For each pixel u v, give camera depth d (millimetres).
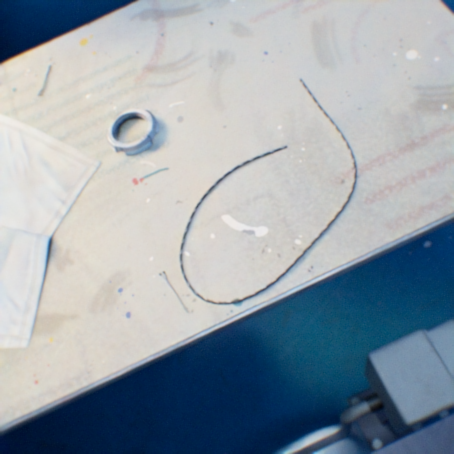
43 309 496
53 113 611
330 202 486
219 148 540
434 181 475
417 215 463
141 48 631
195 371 1302
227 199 510
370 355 699
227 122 553
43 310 495
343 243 465
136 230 515
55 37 1989
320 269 458
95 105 603
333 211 481
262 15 615
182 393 1284
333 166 503
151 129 555
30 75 649
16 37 2036
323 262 461
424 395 663
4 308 504
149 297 479
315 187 496
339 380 1224
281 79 565
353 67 552
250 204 502
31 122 611
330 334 1276
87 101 609
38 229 538
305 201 492
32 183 568
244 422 1224
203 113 565
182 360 1321
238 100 564
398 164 490
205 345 1327
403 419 658
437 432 612
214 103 569
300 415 1206
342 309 1298
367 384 1208
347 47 567
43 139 594
